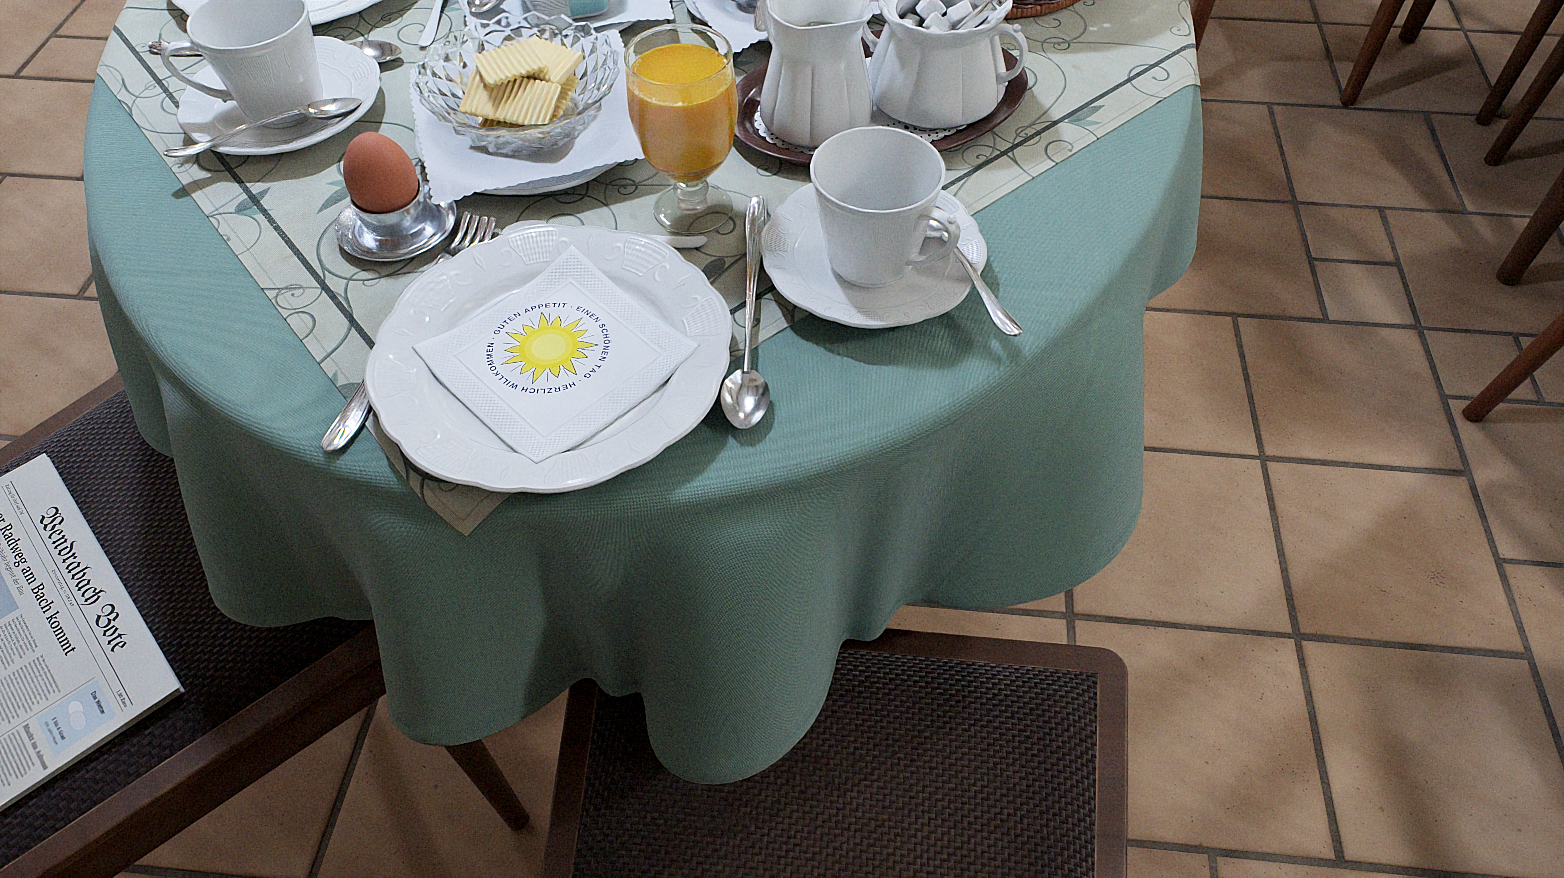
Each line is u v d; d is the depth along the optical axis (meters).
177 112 0.792
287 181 0.776
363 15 0.904
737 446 0.632
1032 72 0.849
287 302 0.703
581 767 0.819
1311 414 1.604
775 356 0.674
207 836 1.244
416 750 1.304
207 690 0.846
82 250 1.836
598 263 0.703
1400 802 1.258
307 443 0.635
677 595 0.640
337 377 0.664
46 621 0.867
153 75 0.855
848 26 0.702
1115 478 0.757
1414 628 1.392
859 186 0.704
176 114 0.791
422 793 1.272
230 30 0.791
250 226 0.747
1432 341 1.690
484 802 1.266
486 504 0.611
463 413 0.638
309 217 0.752
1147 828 1.242
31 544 0.909
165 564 0.908
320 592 0.770
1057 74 0.847
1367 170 1.938
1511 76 1.933
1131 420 0.752
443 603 0.648
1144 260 0.753
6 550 0.906
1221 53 2.157
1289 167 1.946
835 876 0.752
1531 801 1.258
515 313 0.684
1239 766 1.285
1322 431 1.585
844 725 0.820
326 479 0.636
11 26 2.245
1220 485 1.529
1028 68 0.852
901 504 0.677
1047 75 0.846
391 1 0.916
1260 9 2.250
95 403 1.037
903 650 0.876
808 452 0.629
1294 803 1.258
